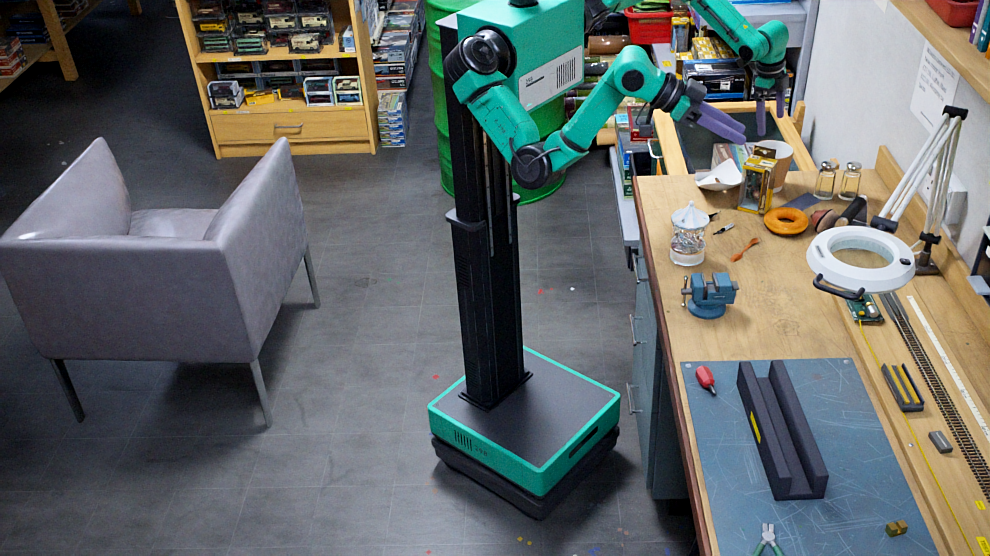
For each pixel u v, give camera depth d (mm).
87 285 2646
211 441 2940
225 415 3036
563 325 3345
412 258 3745
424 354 3247
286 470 2824
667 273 2112
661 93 1613
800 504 1547
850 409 1724
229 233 2605
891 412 1692
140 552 2593
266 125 4418
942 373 1771
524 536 2580
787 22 3012
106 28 6151
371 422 2979
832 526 1507
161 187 4326
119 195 3048
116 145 4710
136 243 2574
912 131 2246
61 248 2589
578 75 2071
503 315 2533
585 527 2596
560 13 1937
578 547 2541
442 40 2039
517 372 2707
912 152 2249
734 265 2125
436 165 4383
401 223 3969
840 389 1769
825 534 1494
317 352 3282
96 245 2581
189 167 4478
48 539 2645
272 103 4421
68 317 2725
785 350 1874
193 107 5050
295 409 3045
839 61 2775
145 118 4961
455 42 2016
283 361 3249
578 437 2551
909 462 1602
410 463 2825
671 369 1842
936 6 1608
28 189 4367
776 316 1965
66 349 2809
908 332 1872
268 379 3174
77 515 2713
